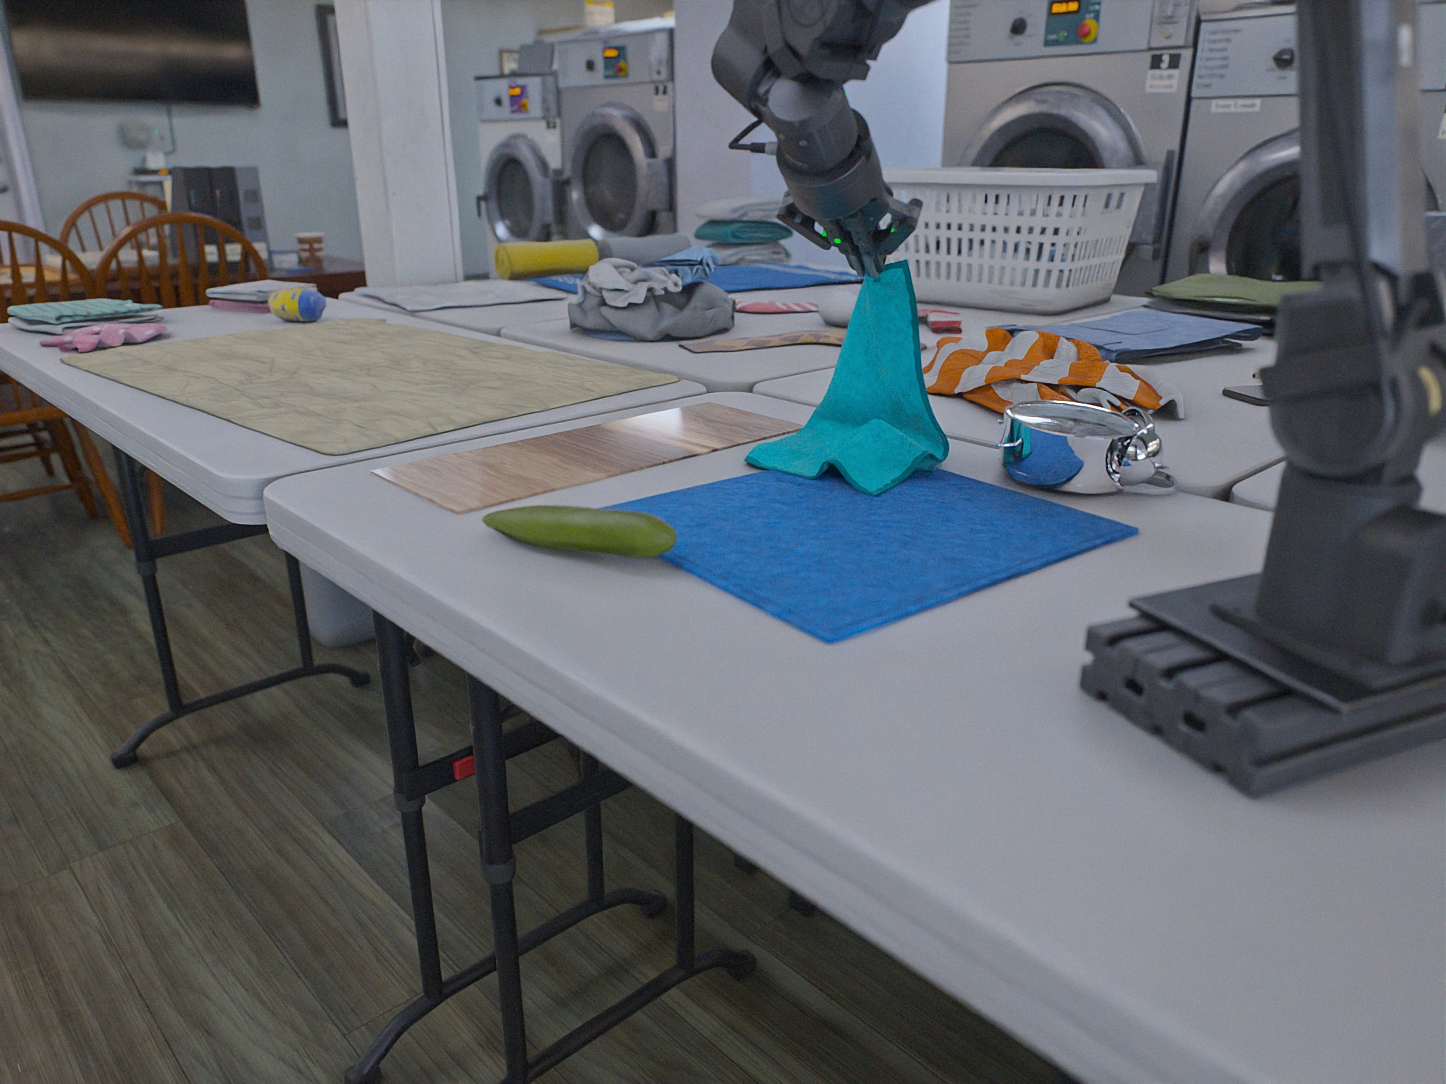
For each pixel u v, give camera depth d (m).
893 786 0.503
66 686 2.364
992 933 0.416
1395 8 0.468
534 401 1.243
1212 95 2.907
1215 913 0.420
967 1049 1.418
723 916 1.663
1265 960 0.396
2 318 2.789
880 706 0.576
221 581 2.939
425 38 2.275
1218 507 0.900
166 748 2.121
